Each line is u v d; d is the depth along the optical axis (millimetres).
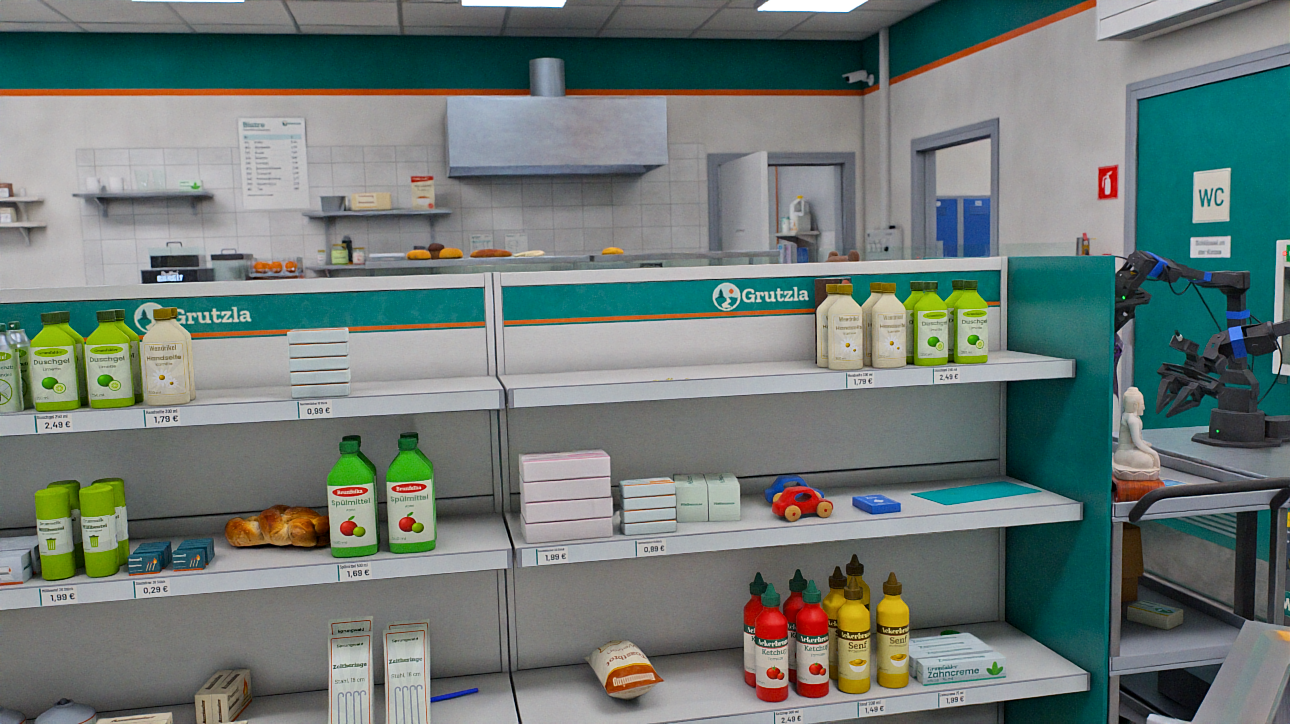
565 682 2307
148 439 2182
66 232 6567
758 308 2410
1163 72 4453
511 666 2374
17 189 6489
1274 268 3919
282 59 6715
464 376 2296
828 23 6875
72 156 6532
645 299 2357
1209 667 2838
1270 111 3900
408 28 6664
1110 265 2139
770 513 2257
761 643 2164
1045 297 2371
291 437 2237
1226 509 2269
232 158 6707
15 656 2172
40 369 1897
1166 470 2662
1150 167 4564
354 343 2244
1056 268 2323
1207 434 2878
